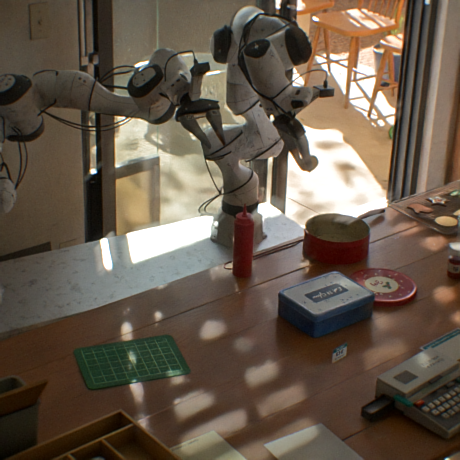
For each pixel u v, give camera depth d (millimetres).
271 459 2227
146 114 3108
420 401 2356
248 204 3429
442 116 4942
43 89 3133
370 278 2906
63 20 3508
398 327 2710
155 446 2196
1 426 2123
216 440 2275
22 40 3440
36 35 3458
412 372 2425
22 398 2083
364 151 5784
